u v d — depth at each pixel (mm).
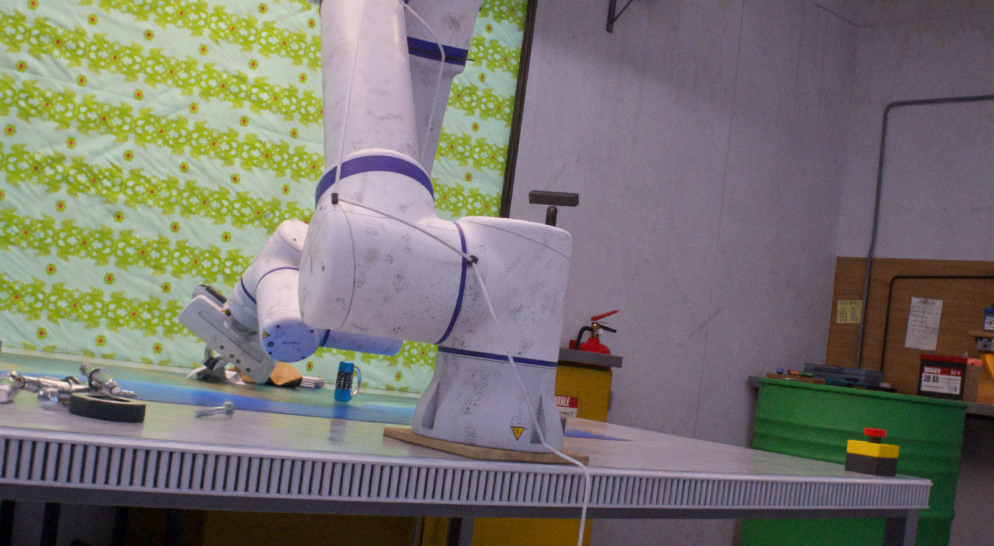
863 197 5132
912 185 4951
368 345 2005
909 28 5067
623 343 4325
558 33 4078
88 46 2390
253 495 1171
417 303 1439
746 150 4764
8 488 1051
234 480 1158
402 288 1427
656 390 4449
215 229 2600
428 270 1438
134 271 2469
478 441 1445
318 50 2753
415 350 2957
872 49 5203
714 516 1692
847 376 4722
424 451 1420
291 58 2699
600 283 4240
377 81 1626
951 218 4785
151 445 1102
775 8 4875
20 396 1335
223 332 2128
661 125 4429
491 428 1447
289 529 2864
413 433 1512
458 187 3028
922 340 4779
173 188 2521
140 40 2467
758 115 4811
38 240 2332
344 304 1414
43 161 2334
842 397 2997
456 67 1917
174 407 1519
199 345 2582
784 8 4916
